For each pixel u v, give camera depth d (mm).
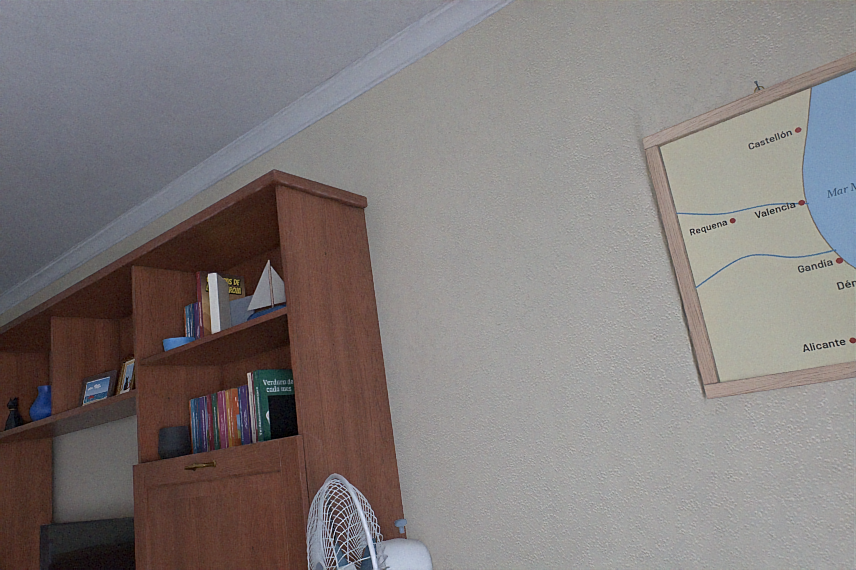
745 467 1252
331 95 2101
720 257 1316
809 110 1239
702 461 1303
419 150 1872
